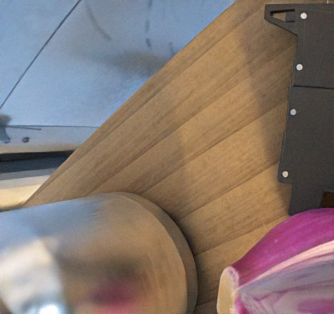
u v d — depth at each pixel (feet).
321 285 0.421
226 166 0.642
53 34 1.141
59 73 1.349
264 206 0.606
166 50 1.578
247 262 0.413
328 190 0.496
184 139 0.688
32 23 1.040
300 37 0.500
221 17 0.625
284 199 0.585
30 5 0.969
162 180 0.724
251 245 0.624
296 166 0.520
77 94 1.552
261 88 0.594
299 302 0.406
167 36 1.479
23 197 2.820
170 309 0.587
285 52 0.565
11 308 0.397
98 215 0.586
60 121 1.690
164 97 0.708
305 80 0.502
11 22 0.989
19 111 1.437
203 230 0.678
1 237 0.460
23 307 0.404
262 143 0.601
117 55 1.434
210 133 0.656
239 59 0.612
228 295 0.416
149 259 0.574
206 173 0.666
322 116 0.493
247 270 0.403
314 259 0.386
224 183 0.647
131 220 0.615
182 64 0.679
